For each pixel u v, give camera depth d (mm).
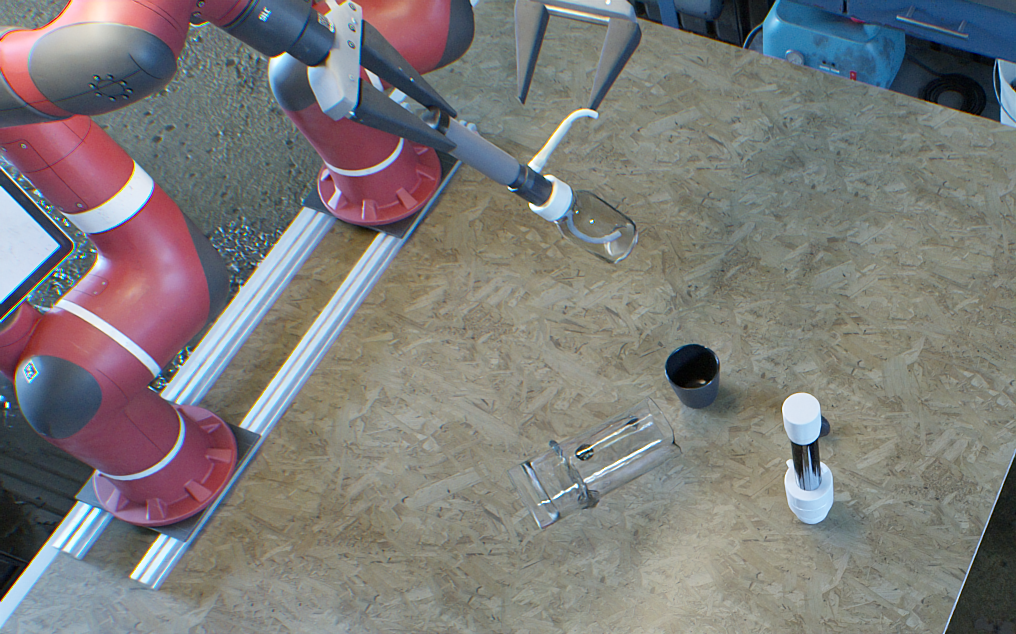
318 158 3155
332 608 1686
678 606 1686
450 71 2138
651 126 2080
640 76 2131
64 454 2763
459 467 1785
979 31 2266
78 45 960
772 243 1967
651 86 2121
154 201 1414
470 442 1804
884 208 1999
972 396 1837
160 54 985
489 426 1816
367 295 1923
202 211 3077
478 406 1831
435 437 1808
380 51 1213
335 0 1626
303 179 3123
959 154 2050
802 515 1698
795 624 1674
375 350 1877
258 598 1693
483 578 1706
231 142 3180
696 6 3048
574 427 1815
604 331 1891
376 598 1693
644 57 2152
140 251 1420
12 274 1365
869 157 2047
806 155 2050
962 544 1727
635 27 1425
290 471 1783
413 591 1697
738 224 1985
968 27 2267
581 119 2087
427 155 1991
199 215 3071
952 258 1953
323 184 1965
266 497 1764
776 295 1921
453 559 1719
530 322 1899
